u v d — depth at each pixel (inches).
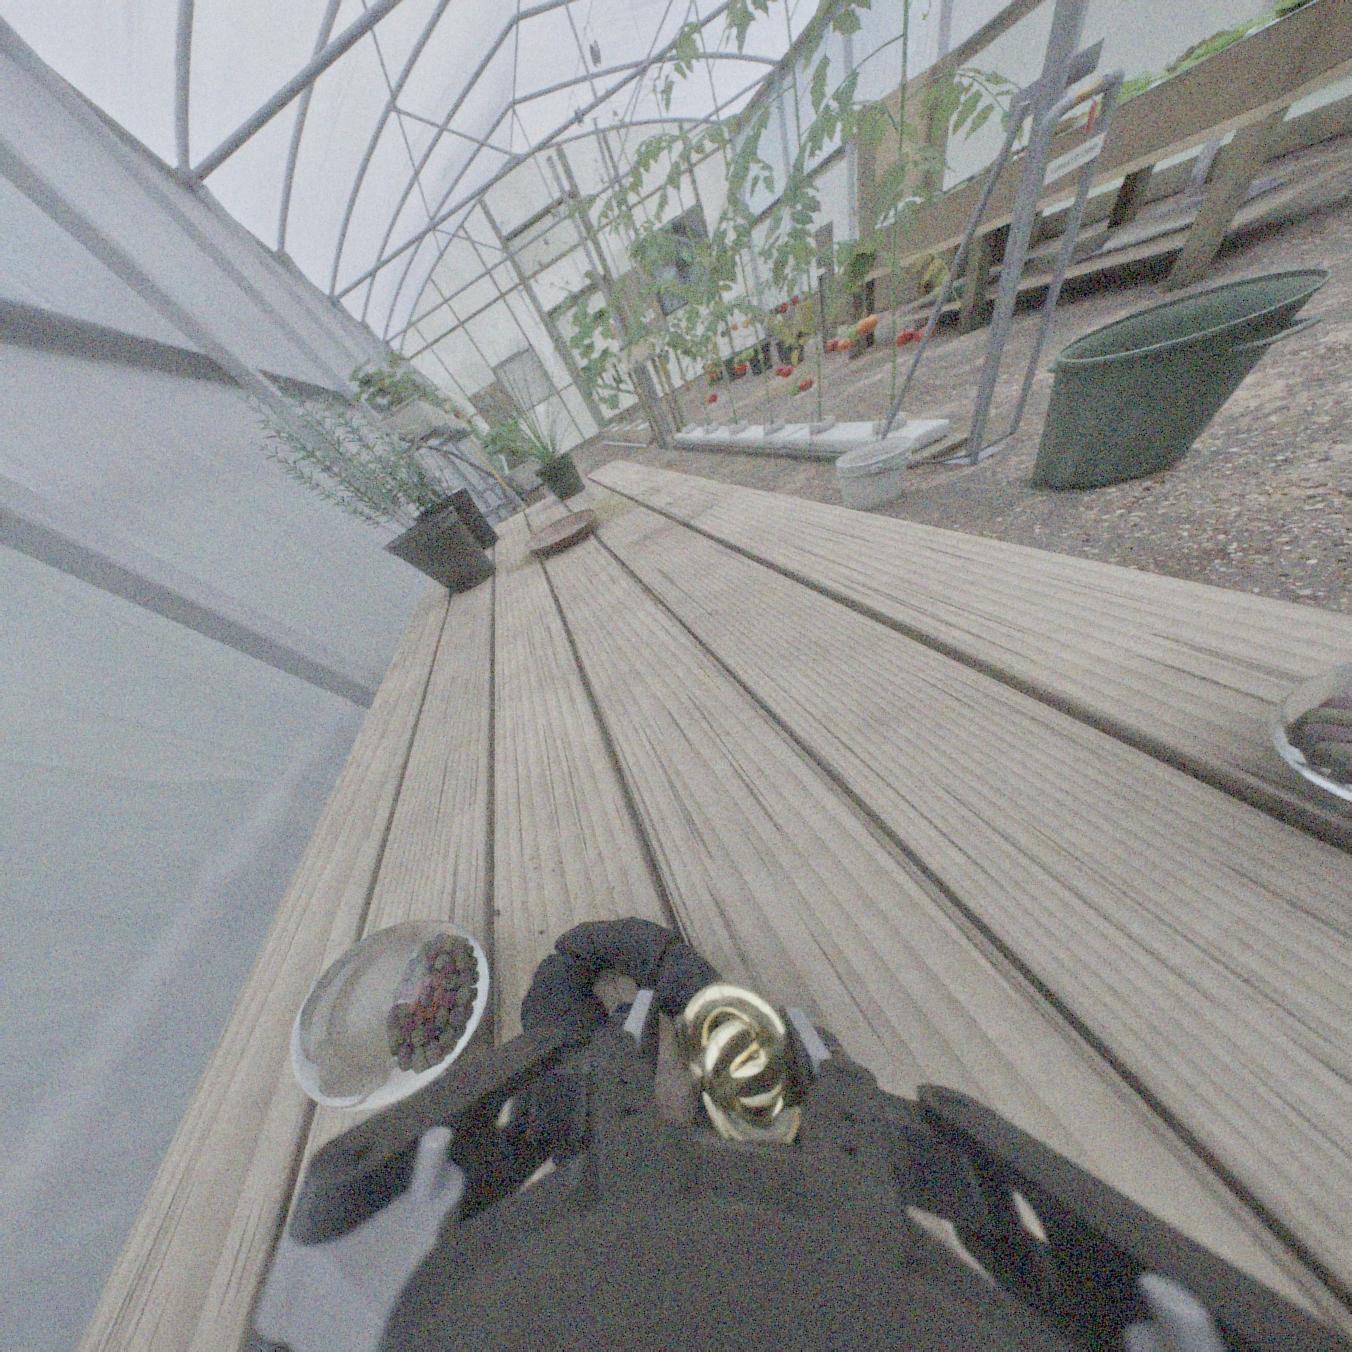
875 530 11.96
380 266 140.86
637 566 17.88
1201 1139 3.48
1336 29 50.90
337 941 9.48
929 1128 3.01
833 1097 2.84
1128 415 39.28
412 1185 2.39
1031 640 7.35
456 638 21.59
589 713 11.63
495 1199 2.86
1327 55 52.49
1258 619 6.03
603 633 14.74
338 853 12.03
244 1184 6.52
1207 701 5.59
